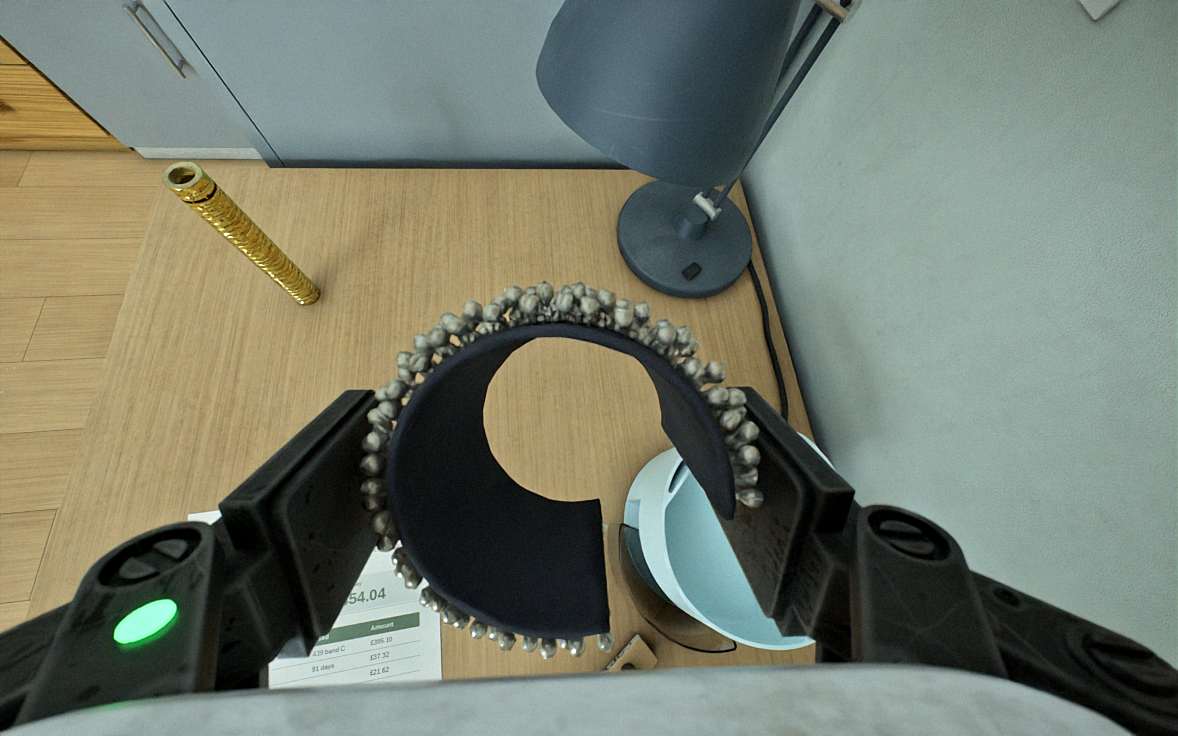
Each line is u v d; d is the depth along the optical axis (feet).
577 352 1.504
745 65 0.614
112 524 1.172
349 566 0.257
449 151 1.739
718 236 1.651
